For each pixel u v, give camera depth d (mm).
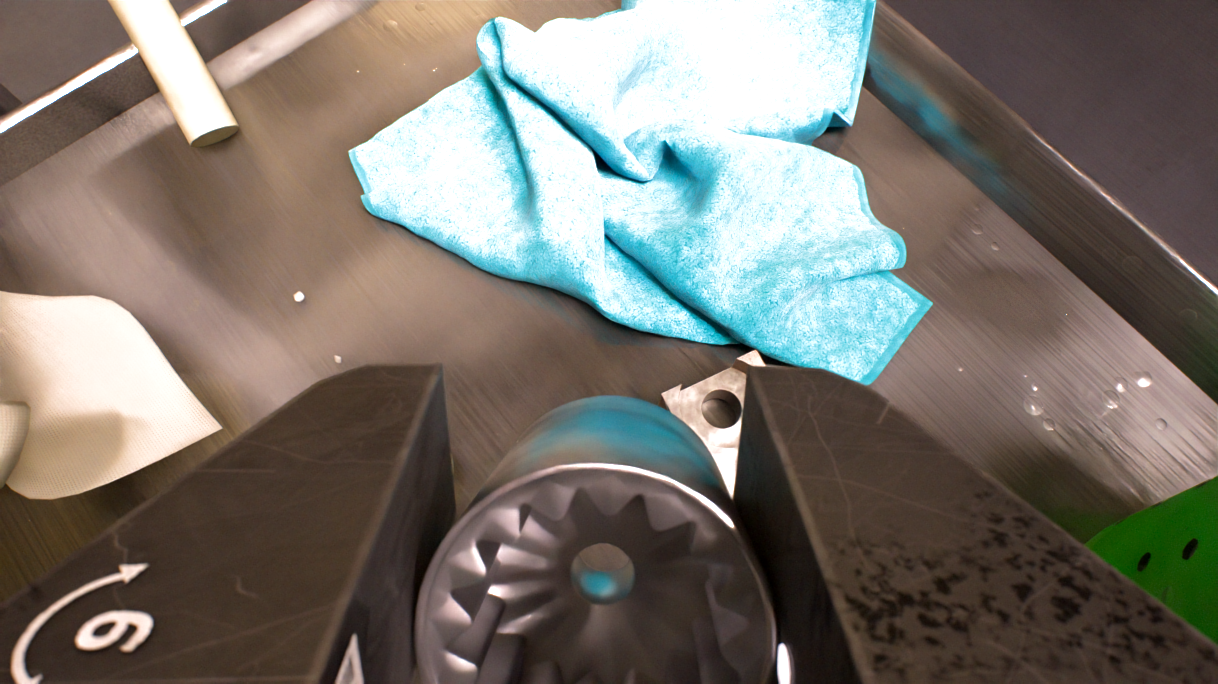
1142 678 57
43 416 306
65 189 384
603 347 362
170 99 365
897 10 1276
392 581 76
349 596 63
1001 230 388
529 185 365
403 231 380
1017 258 383
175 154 392
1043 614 63
